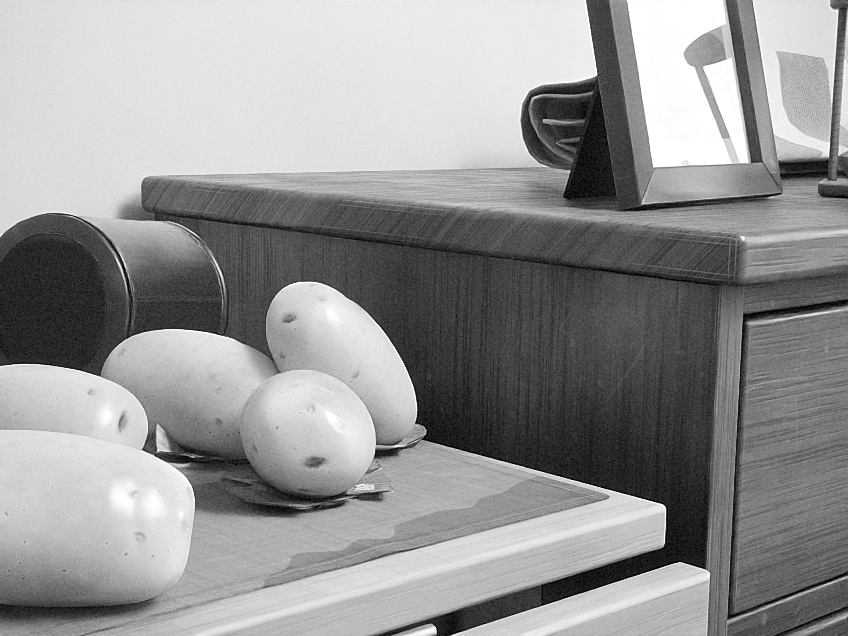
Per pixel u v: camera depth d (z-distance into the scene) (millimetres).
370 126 1147
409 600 527
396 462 685
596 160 849
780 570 726
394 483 647
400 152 1172
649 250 676
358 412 599
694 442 681
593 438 727
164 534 471
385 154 1161
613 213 735
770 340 696
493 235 749
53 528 458
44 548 458
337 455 582
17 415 594
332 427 582
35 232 754
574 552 588
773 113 1176
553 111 1166
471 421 790
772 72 1183
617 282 707
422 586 531
